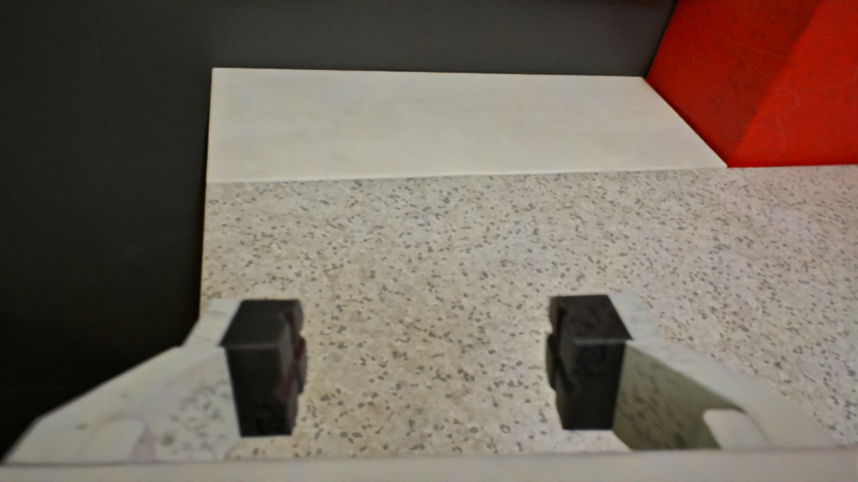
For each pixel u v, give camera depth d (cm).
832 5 33.1
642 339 9.0
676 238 33.1
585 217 33.3
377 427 22.0
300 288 26.4
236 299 10.2
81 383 57.5
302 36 39.3
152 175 43.8
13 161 40.5
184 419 8.4
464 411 23.1
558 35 43.9
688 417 8.3
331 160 33.7
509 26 42.4
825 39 34.6
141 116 40.5
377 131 36.5
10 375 54.4
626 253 31.5
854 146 42.0
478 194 33.4
